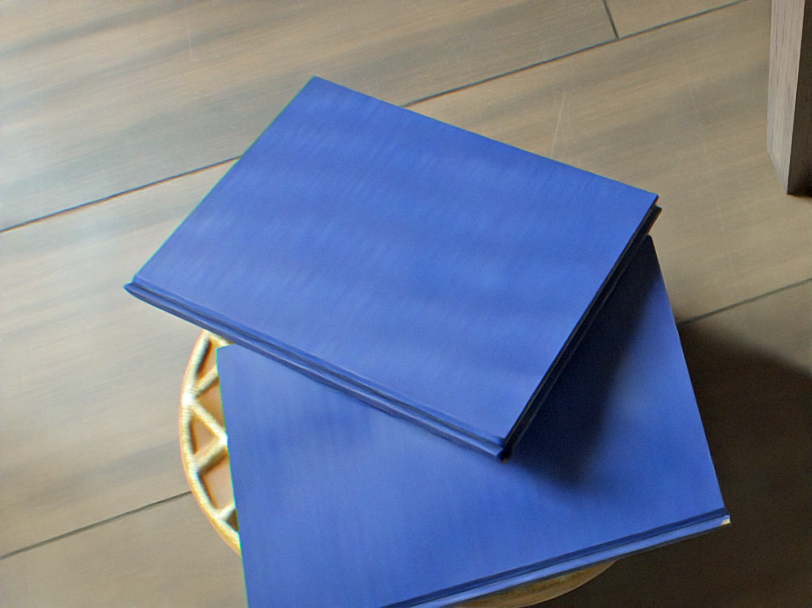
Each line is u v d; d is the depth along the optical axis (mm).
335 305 327
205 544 432
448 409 304
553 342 314
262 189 355
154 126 490
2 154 486
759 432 446
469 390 307
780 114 427
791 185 470
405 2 510
